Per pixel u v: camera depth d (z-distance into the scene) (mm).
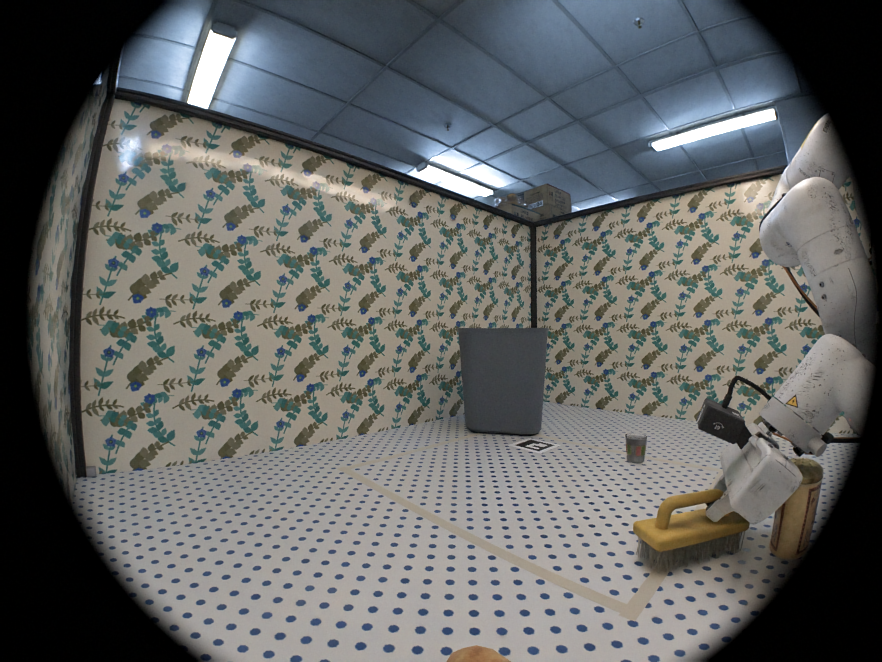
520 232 1604
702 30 2080
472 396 1058
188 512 525
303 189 945
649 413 1273
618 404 1357
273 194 891
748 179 1058
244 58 2436
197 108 750
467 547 474
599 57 2482
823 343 372
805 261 401
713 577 371
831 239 364
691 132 3288
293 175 927
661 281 1263
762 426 474
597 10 2056
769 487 336
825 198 372
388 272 1121
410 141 3765
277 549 450
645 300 1302
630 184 4747
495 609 352
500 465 797
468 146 3869
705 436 972
